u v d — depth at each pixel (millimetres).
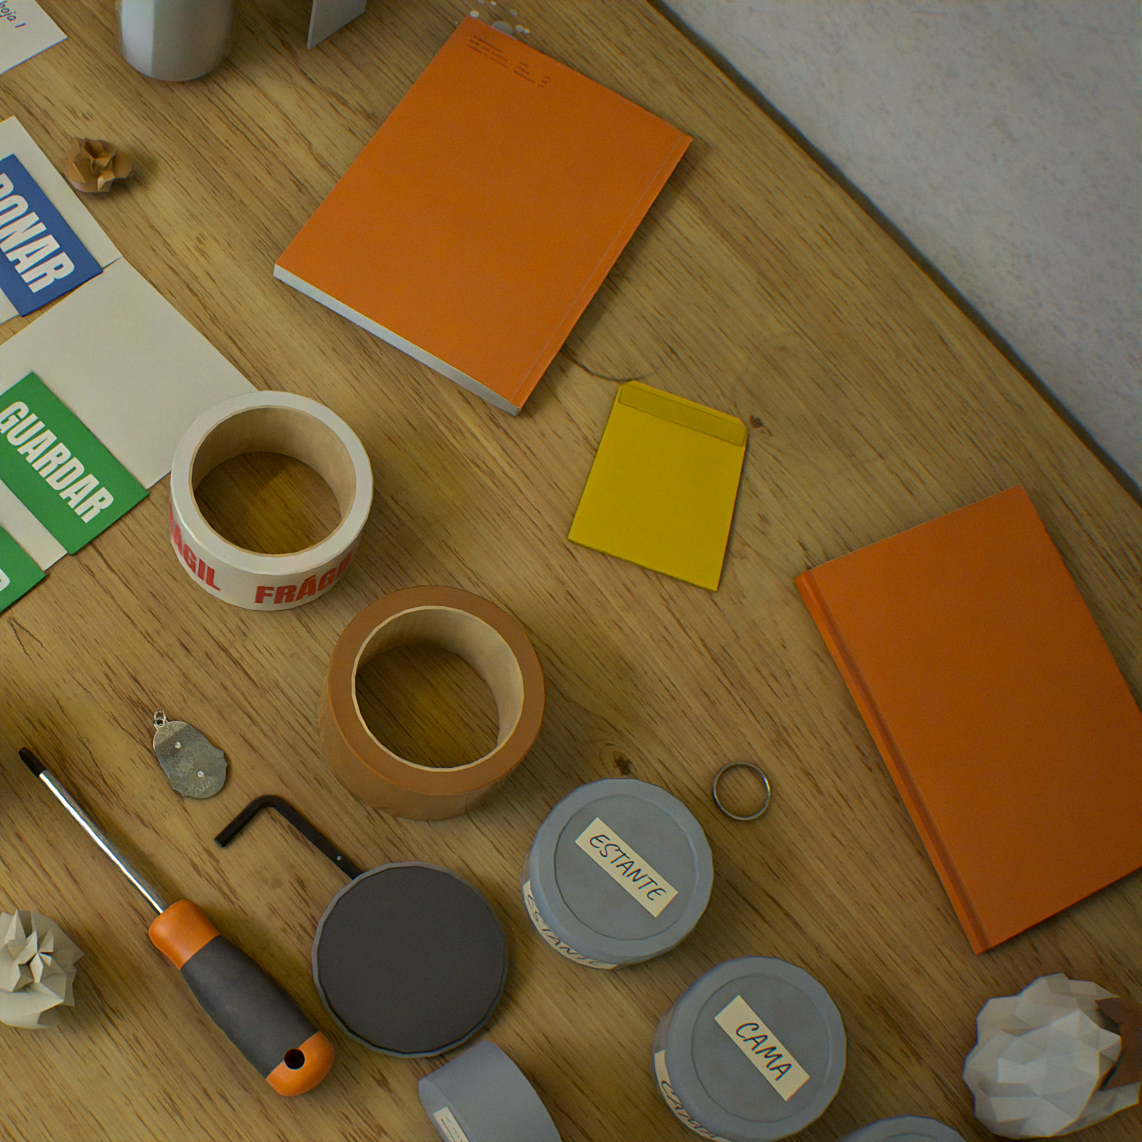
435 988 789
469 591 821
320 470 887
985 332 973
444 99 968
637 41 1006
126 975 796
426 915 797
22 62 976
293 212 948
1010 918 810
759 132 987
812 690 862
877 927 819
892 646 860
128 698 844
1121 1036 702
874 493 904
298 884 815
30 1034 783
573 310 921
